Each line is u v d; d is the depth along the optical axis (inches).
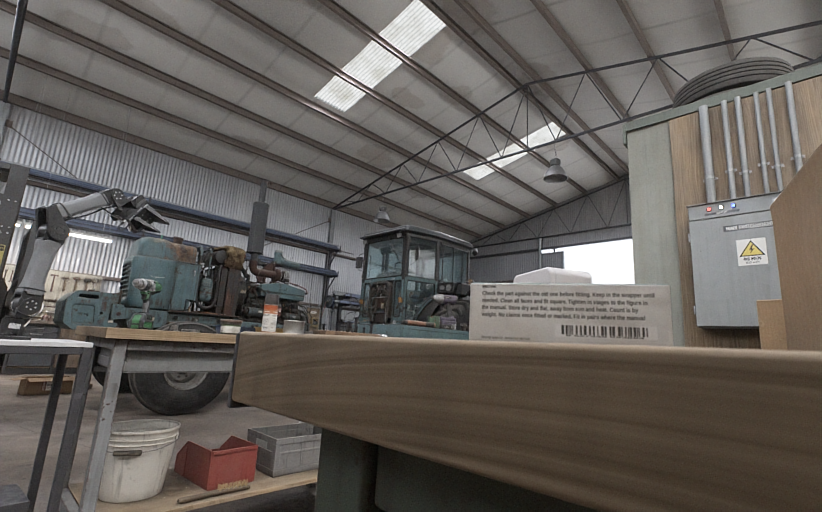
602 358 3.74
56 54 286.74
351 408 5.92
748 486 2.92
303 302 473.75
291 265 260.94
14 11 254.02
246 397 8.07
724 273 95.13
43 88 311.98
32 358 285.58
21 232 310.93
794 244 8.32
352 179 474.84
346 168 452.73
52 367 293.21
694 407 3.21
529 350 4.24
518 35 300.75
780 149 97.77
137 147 371.96
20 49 280.86
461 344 4.84
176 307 204.35
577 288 6.87
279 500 88.04
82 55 289.28
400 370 5.41
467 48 319.21
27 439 124.14
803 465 2.75
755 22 243.47
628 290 6.65
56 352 52.51
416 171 473.57
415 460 6.91
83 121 344.73
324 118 375.23
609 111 381.26
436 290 318.52
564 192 560.57
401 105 370.75
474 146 440.50
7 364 276.63
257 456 80.77
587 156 482.58
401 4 278.55
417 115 385.51
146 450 63.01
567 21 275.90
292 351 7.25
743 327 92.21
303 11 275.74
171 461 110.37
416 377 5.20
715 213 98.47
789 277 8.72
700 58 283.51
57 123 333.09
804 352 2.89
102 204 63.29
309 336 7.00
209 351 65.93
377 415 5.54
